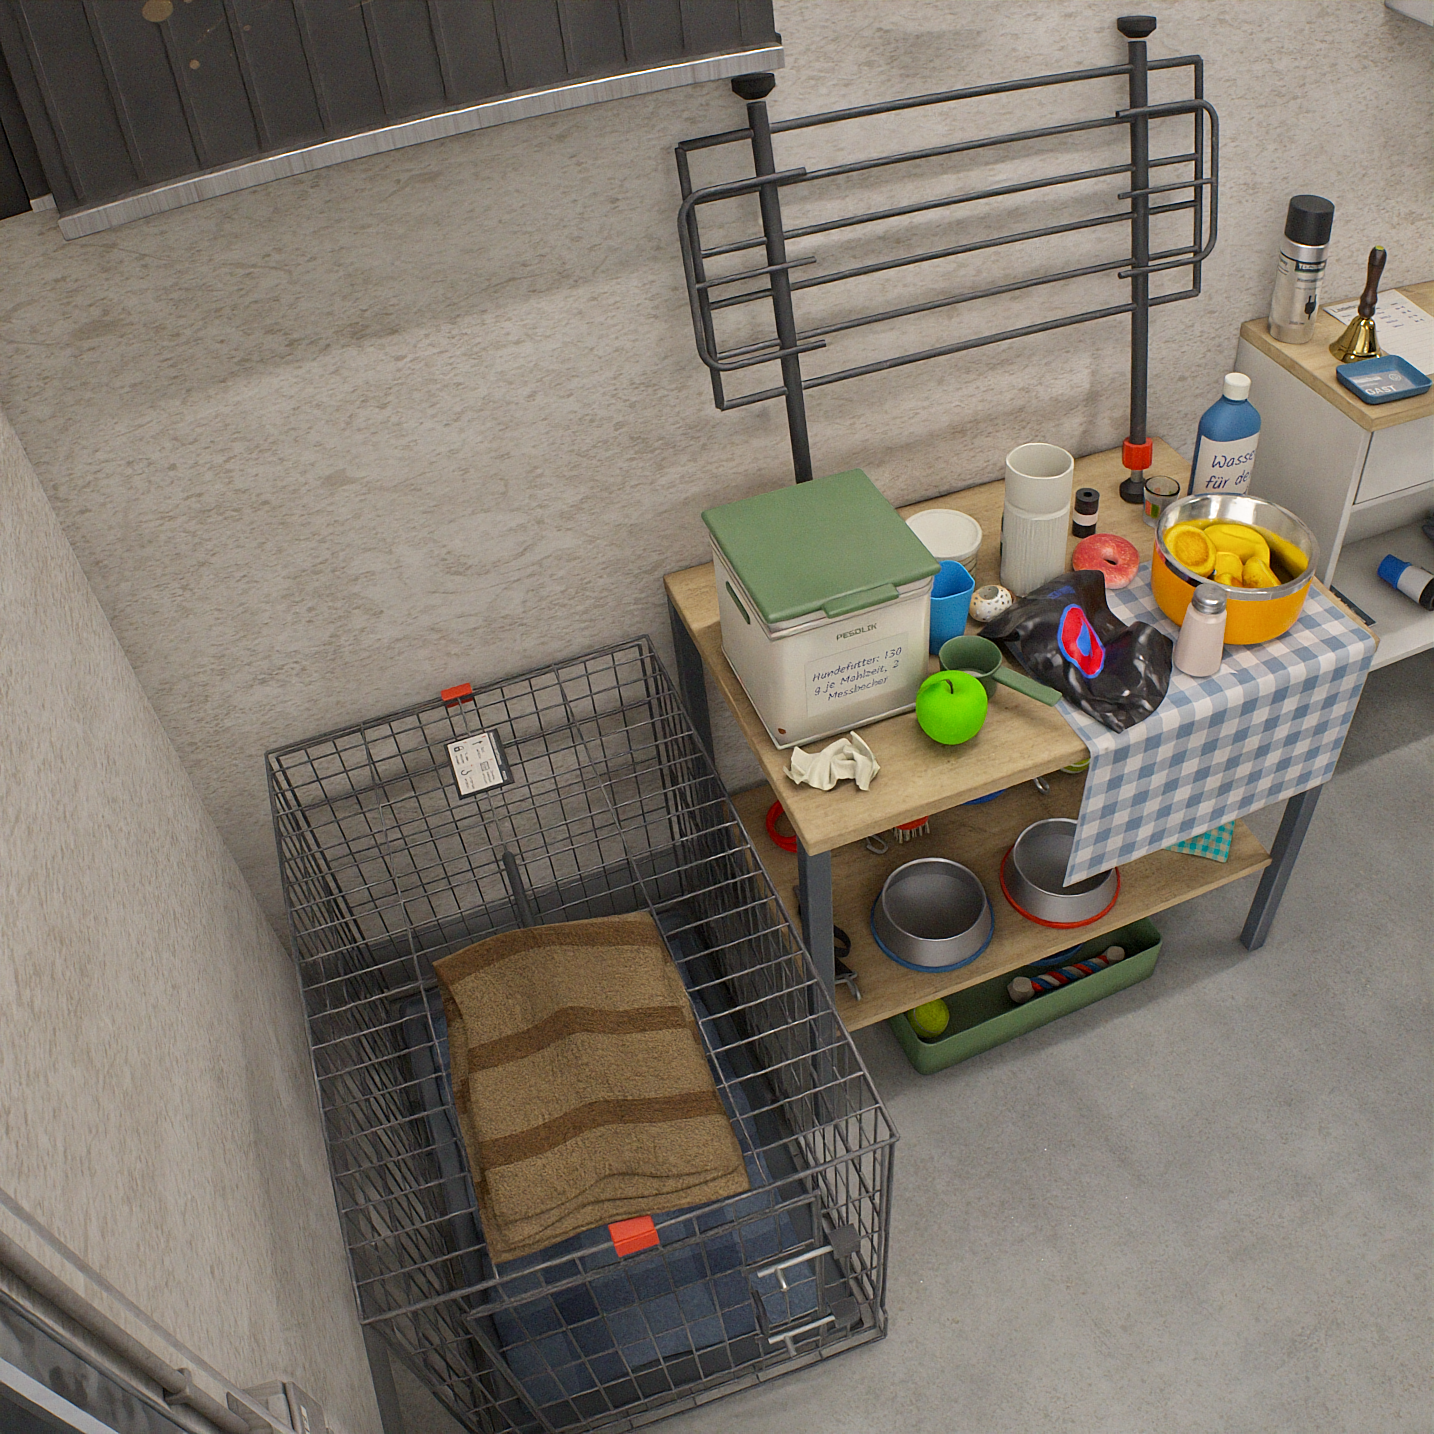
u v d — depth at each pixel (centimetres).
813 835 135.3
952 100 133.5
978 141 136.8
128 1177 95.9
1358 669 148.4
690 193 130.7
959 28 131.3
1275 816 212.0
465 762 156.7
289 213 122.4
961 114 138.5
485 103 114.5
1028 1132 177.3
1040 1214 168.3
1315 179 159.4
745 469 162.5
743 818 196.2
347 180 122.2
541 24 113.0
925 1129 179.7
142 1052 110.3
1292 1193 164.9
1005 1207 169.7
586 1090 121.3
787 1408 153.5
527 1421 153.6
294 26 105.9
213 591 148.3
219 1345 101.6
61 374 124.7
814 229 137.0
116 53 102.0
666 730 188.7
